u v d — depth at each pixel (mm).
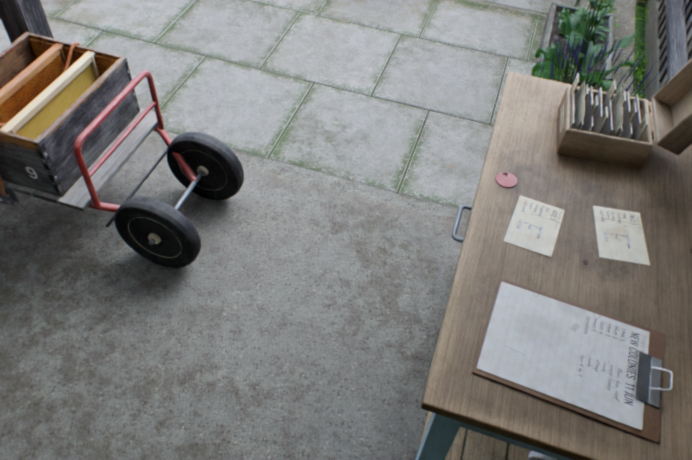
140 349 2053
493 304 1194
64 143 2017
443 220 2507
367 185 2619
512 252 1289
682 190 1440
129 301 2175
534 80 1703
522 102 1635
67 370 1991
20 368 1989
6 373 1976
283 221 2460
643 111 1524
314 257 2346
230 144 2749
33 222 2392
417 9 3606
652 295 1234
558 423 1045
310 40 3334
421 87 3104
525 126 1568
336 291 2247
